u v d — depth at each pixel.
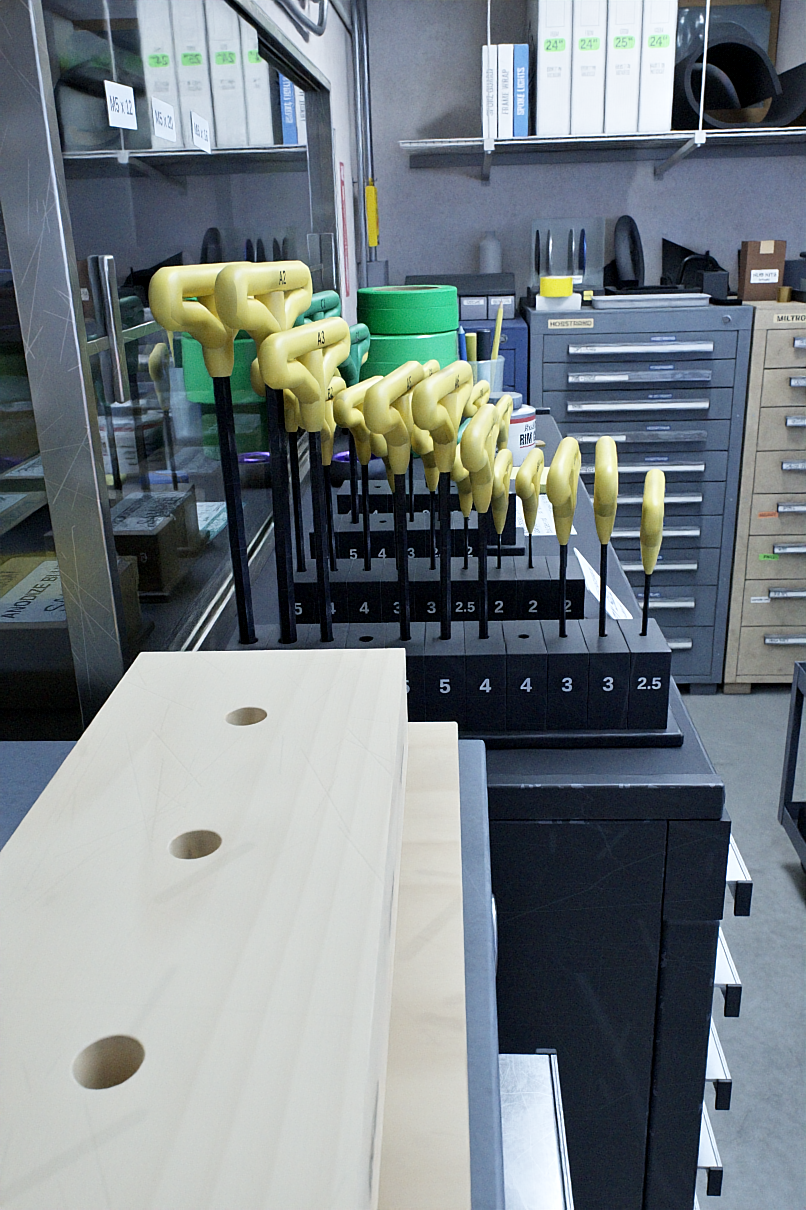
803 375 3.483
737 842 3.008
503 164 3.952
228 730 0.355
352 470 0.761
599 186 3.984
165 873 0.277
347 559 0.691
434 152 3.846
